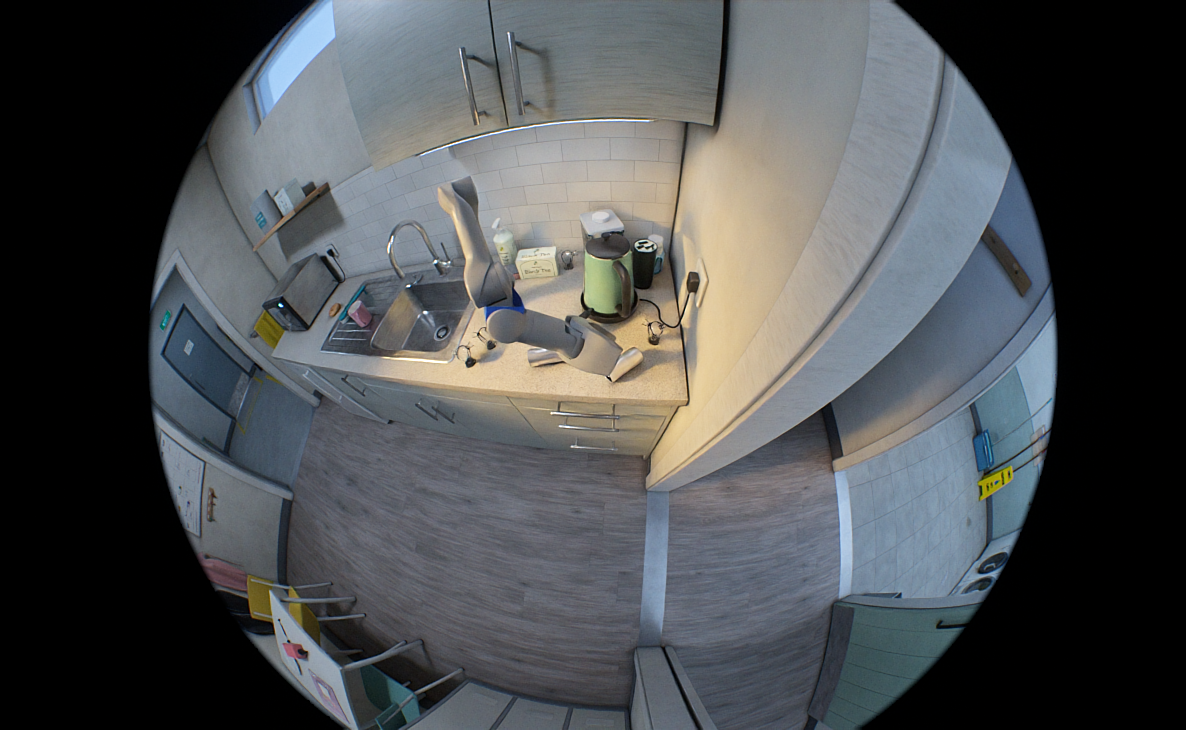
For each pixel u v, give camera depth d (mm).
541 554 1124
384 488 1264
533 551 1132
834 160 130
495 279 400
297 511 985
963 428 1012
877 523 930
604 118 411
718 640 768
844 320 156
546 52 259
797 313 211
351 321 883
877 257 112
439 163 671
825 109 113
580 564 1096
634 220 873
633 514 1243
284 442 1322
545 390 671
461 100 320
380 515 1154
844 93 82
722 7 147
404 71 227
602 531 1197
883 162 75
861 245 119
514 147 656
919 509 835
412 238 933
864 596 584
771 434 396
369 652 484
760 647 678
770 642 683
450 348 757
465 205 380
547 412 867
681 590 982
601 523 1222
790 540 1045
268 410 1500
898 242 90
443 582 974
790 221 220
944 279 89
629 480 1350
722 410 400
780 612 793
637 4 173
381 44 145
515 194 801
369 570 908
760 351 287
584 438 1101
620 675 690
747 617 824
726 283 424
